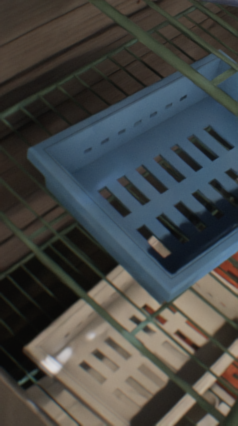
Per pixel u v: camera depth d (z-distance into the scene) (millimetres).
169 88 973
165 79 975
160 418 1091
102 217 808
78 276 1736
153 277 775
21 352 1761
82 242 1642
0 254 1381
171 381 1139
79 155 904
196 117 1022
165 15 607
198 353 1185
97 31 1214
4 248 1380
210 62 1016
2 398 836
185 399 1065
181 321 1219
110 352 1150
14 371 1478
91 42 1218
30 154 851
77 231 1589
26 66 1117
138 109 946
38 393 1307
